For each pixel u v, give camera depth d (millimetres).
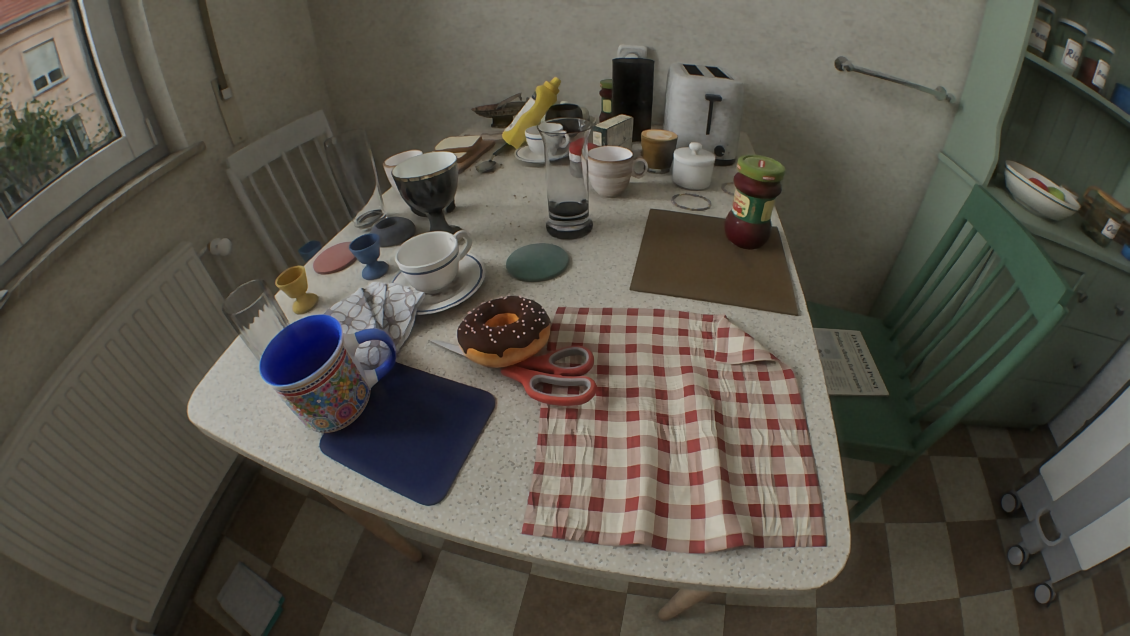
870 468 1091
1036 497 775
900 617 754
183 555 730
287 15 859
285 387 296
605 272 558
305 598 801
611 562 292
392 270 571
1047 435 1073
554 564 302
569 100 1099
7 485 229
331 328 364
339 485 328
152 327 631
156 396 647
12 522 222
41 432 333
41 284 364
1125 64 430
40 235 381
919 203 1055
